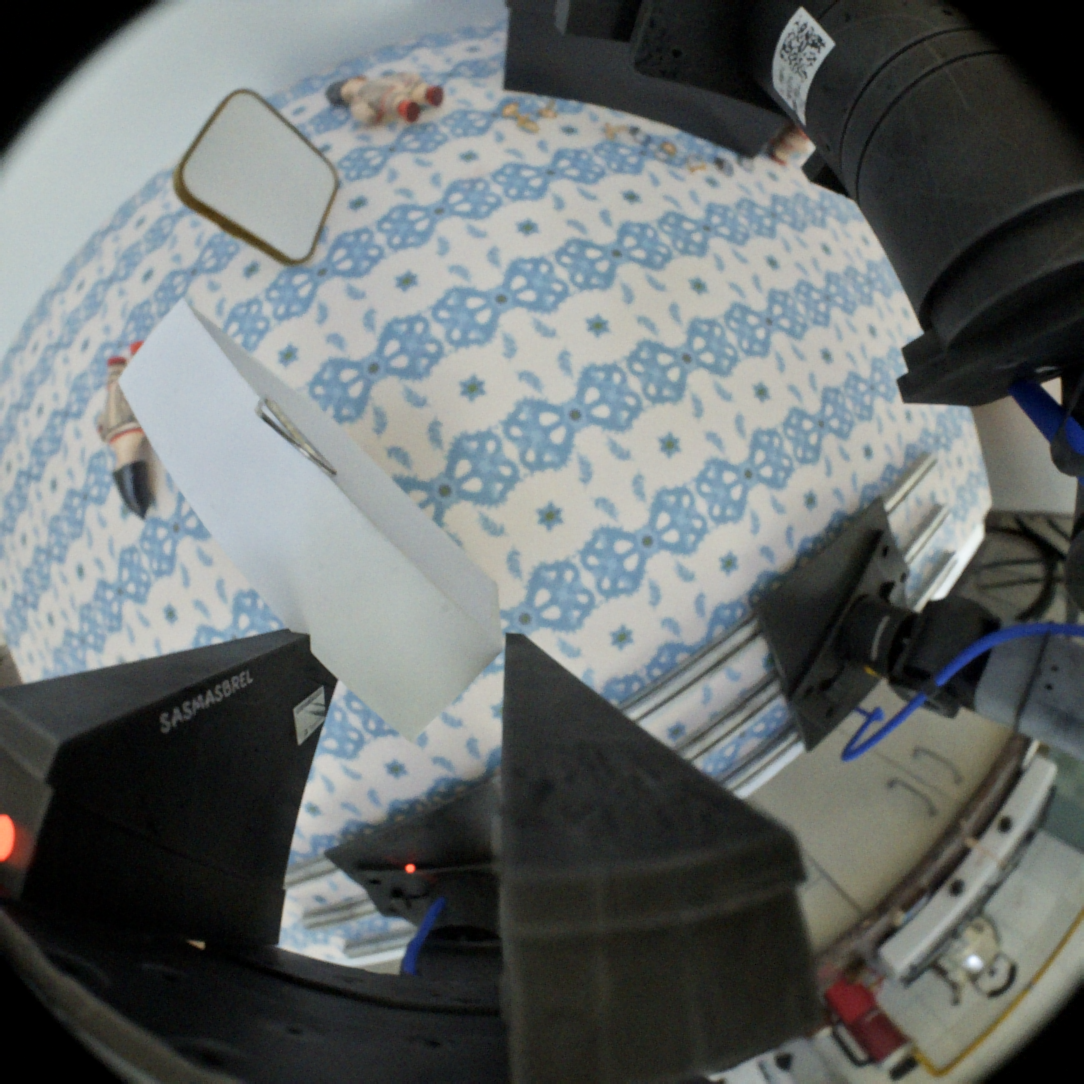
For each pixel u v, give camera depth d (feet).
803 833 2.053
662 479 0.952
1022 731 0.390
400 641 0.288
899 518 1.109
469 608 0.336
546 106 0.732
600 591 0.955
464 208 0.800
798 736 1.052
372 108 0.624
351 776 0.905
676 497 0.962
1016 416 1.712
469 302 0.837
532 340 0.870
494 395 0.872
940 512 1.080
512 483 0.899
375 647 0.285
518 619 0.932
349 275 0.778
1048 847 1.018
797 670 0.981
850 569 0.980
